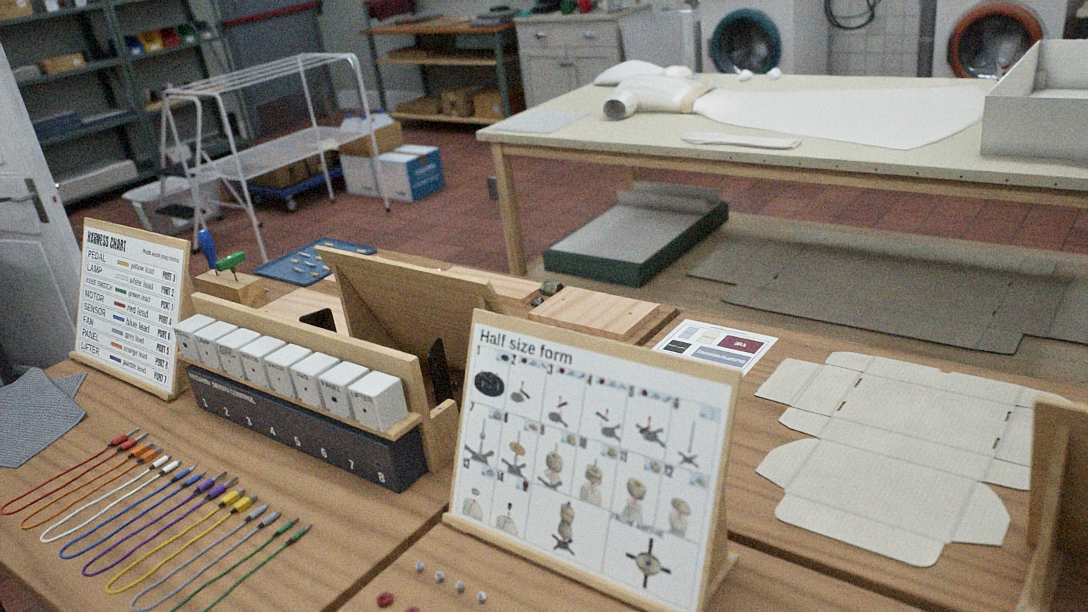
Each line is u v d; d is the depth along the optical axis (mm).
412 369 1364
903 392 1495
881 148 2700
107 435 1695
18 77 5851
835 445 1384
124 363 1899
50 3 5963
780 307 3214
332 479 1471
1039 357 2718
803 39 5125
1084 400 1417
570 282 3667
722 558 1167
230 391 1629
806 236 3786
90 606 1257
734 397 1049
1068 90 3019
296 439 1548
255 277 2178
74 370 1978
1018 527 1177
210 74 7403
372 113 8238
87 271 1994
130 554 1354
